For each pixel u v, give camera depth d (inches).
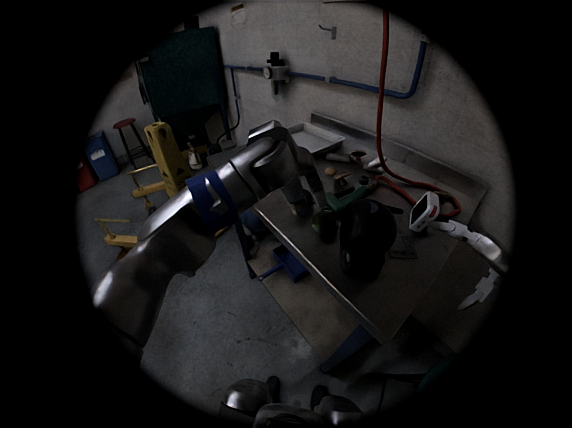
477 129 18.33
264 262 45.75
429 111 21.71
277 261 45.74
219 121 79.74
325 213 16.00
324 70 30.57
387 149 27.86
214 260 55.93
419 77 19.88
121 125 79.49
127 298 5.10
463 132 19.73
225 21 44.38
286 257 46.58
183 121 61.65
